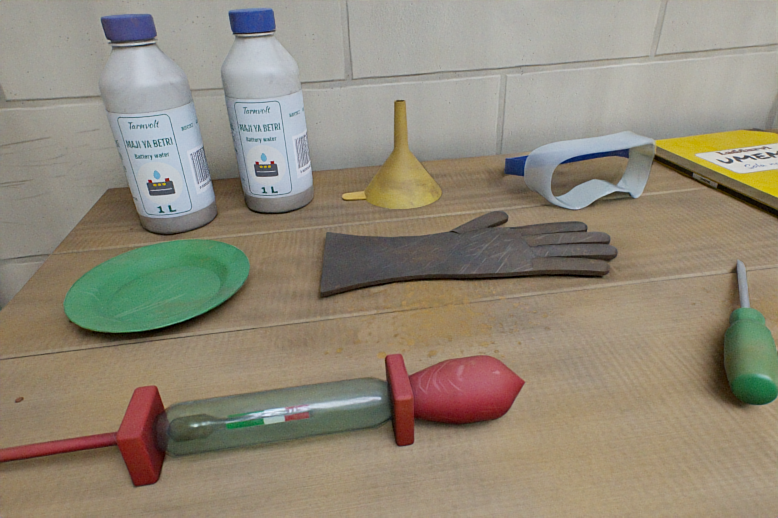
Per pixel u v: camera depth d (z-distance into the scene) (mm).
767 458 312
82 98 715
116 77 526
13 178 753
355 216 632
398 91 768
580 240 530
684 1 765
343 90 756
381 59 743
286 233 600
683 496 292
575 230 553
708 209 604
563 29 759
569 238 532
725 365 355
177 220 599
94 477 320
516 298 465
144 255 535
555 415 345
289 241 582
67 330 454
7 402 380
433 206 648
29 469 328
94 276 500
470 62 762
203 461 326
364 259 512
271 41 576
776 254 511
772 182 636
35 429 356
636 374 376
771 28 802
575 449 321
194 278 513
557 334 418
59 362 416
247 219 638
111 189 746
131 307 473
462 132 812
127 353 422
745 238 541
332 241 548
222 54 712
